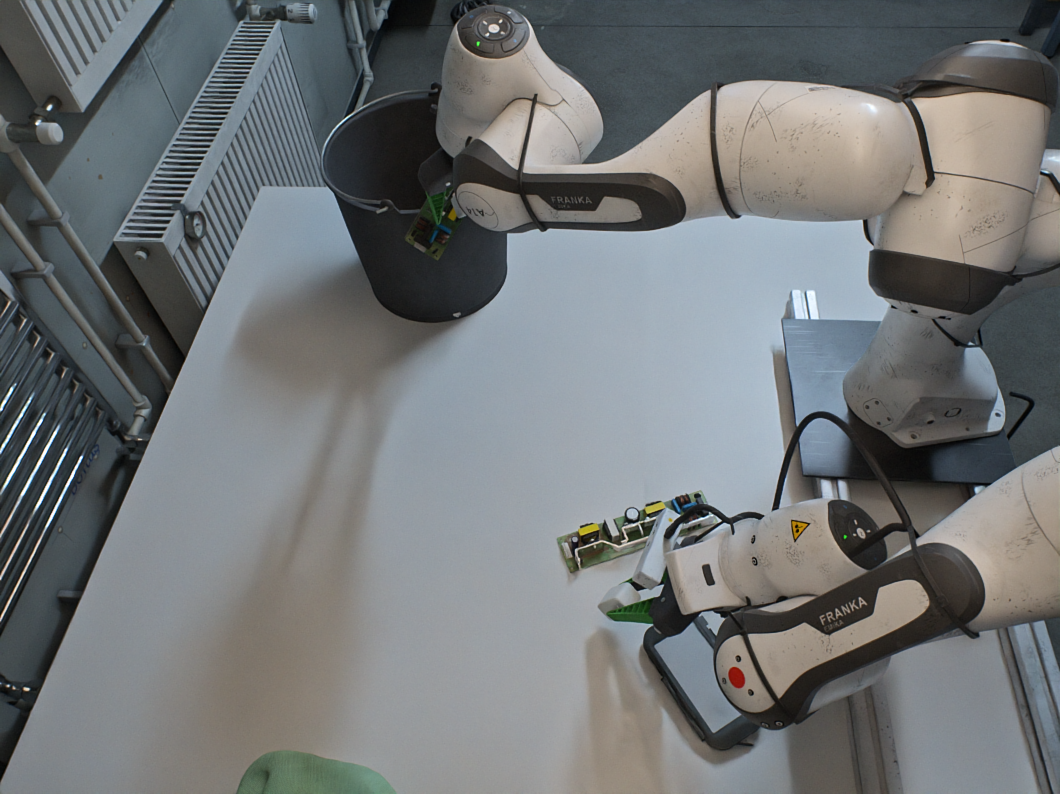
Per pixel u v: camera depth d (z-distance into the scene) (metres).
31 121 1.252
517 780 0.950
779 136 0.621
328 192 1.618
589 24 3.461
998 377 2.246
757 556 0.780
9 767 0.983
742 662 0.691
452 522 1.159
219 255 1.766
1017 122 0.603
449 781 0.952
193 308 1.692
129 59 1.661
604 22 3.466
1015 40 3.249
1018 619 0.584
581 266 1.461
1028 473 0.586
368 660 1.044
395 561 1.126
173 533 1.167
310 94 2.640
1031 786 0.923
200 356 1.370
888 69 3.165
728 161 0.652
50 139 1.239
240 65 1.908
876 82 3.116
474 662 1.036
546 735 0.979
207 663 1.050
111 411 1.489
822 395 1.209
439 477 1.205
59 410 1.368
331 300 1.436
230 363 1.358
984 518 0.593
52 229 1.454
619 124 3.024
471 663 1.035
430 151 1.418
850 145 0.593
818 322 1.296
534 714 0.994
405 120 1.367
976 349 1.147
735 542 0.813
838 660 0.638
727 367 1.307
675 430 1.238
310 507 1.184
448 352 1.352
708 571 0.812
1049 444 2.109
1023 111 0.603
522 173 0.753
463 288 1.337
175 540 1.160
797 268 1.435
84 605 1.106
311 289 1.455
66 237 1.417
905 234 0.642
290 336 1.389
